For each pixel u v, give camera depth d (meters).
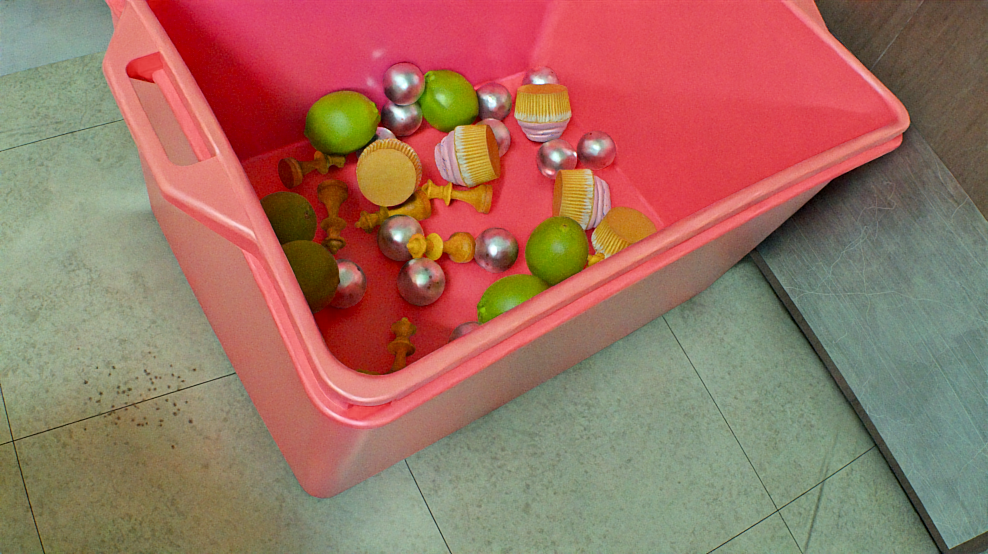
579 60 0.905
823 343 0.829
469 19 0.828
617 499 0.707
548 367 0.680
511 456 0.703
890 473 0.804
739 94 0.752
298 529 0.618
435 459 0.682
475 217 0.825
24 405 0.599
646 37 0.815
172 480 0.608
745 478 0.754
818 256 0.804
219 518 0.603
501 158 0.878
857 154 0.602
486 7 0.829
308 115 0.765
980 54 0.582
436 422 0.595
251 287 0.496
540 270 0.766
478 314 0.740
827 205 0.775
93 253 0.689
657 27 0.799
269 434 0.653
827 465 0.787
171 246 0.703
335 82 0.779
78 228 0.698
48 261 0.671
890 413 0.771
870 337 0.772
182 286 0.699
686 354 0.812
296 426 0.536
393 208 0.804
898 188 0.696
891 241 0.719
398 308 0.746
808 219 0.802
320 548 0.615
